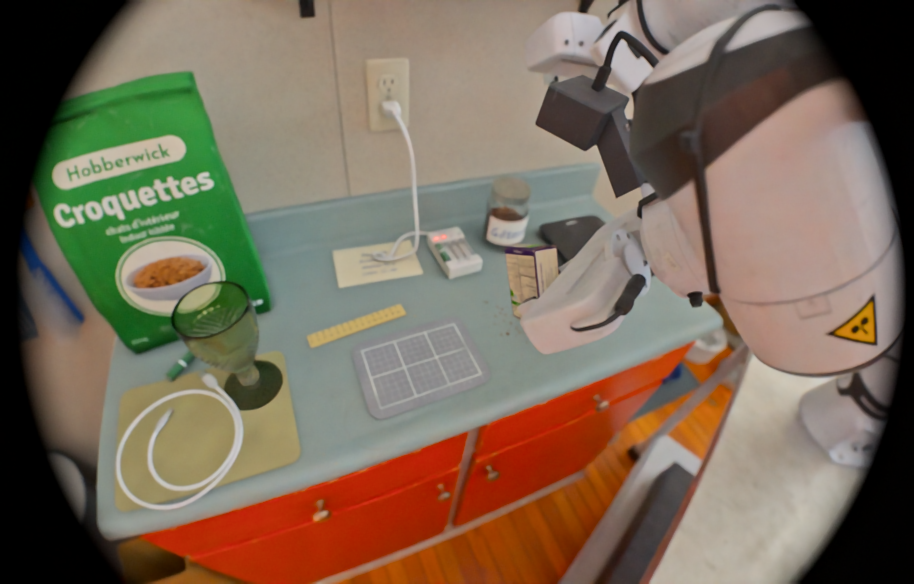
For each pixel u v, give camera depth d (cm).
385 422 49.9
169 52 44.0
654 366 71.4
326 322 60.5
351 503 58.5
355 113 60.6
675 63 14.5
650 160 16.2
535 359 58.9
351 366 55.3
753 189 13.6
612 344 62.3
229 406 48.3
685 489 96.3
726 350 173.4
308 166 63.6
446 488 72.8
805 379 69.1
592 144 27.7
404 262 71.6
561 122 27.4
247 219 63.9
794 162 12.3
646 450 115.9
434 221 80.2
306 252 71.4
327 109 58.4
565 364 58.7
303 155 61.9
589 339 28.3
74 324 57.8
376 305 63.8
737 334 175.7
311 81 54.6
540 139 78.7
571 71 47.0
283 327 59.0
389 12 52.0
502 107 70.2
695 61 13.6
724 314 176.7
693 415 148.2
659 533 88.2
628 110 82.2
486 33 59.4
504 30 60.1
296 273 67.4
